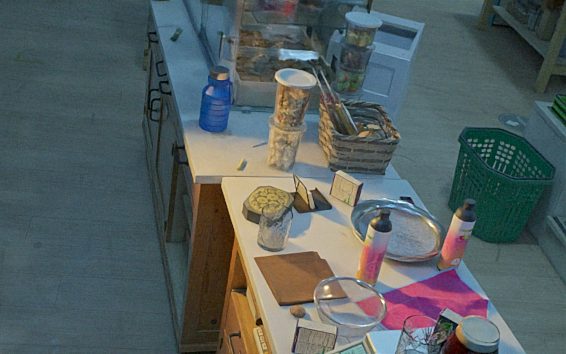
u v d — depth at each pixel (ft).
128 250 10.048
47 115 12.854
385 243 5.558
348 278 5.471
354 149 7.127
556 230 11.309
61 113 12.999
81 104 13.411
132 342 8.608
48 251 9.748
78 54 15.256
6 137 12.007
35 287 9.122
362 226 6.410
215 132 7.547
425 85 17.027
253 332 6.451
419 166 13.563
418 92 16.594
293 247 6.077
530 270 11.271
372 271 5.677
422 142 14.442
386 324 5.418
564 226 11.397
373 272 5.684
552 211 11.634
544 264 11.478
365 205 6.539
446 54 19.114
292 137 6.959
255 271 5.723
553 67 17.603
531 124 12.504
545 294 10.803
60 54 15.107
